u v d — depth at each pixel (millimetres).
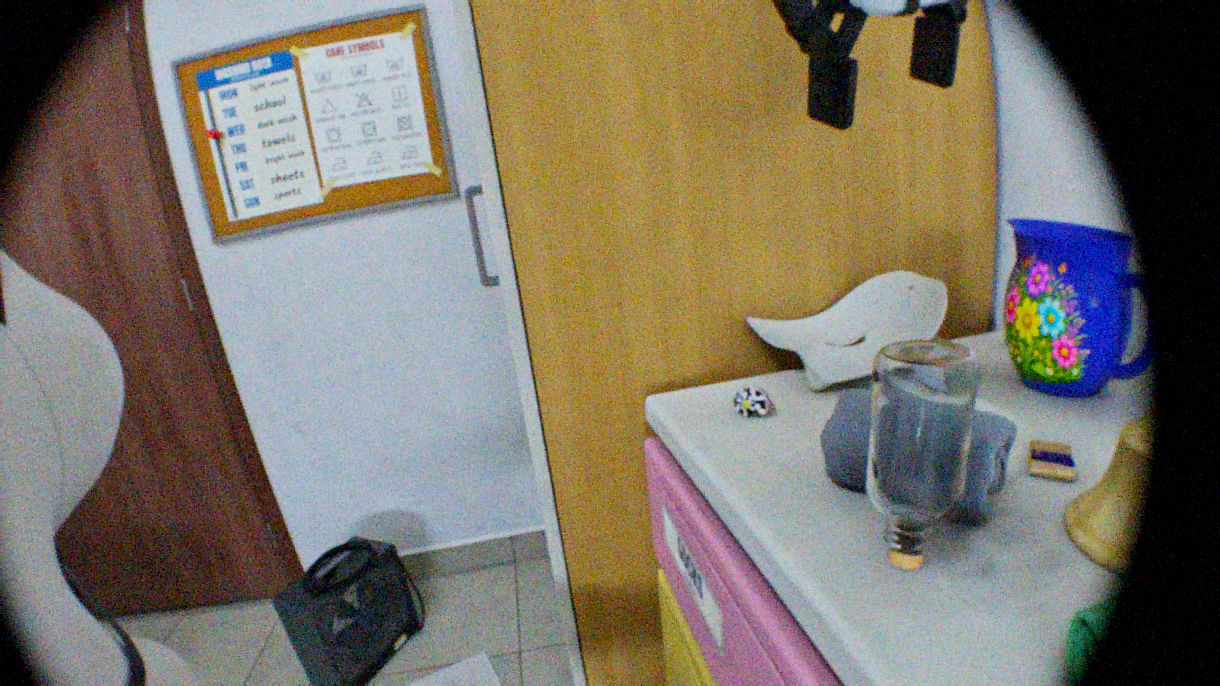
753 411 403
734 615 299
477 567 1754
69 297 1362
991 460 219
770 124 475
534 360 521
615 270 502
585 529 587
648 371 537
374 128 1324
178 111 1257
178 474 1562
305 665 1305
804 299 532
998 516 242
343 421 1566
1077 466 263
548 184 472
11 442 113
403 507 1673
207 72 1228
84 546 1600
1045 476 260
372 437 1591
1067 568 197
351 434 1581
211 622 1634
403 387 1554
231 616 1656
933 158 500
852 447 270
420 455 1625
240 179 1321
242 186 1327
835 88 269
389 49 1269
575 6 428
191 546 1641
